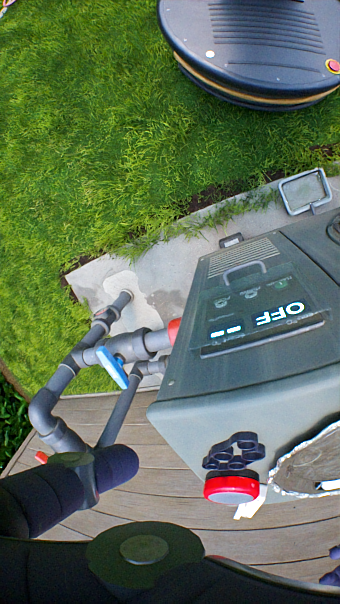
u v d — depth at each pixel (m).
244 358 0.279
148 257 0.944
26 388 1.724
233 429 0.235
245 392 0.224
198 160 0.739
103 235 0.918
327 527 0.325
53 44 0.578
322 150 0.593
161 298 1.016
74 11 0.466
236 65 0.376
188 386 0.283
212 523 0.514
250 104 0.528
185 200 0.814
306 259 0.421
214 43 0.355
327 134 0.556
